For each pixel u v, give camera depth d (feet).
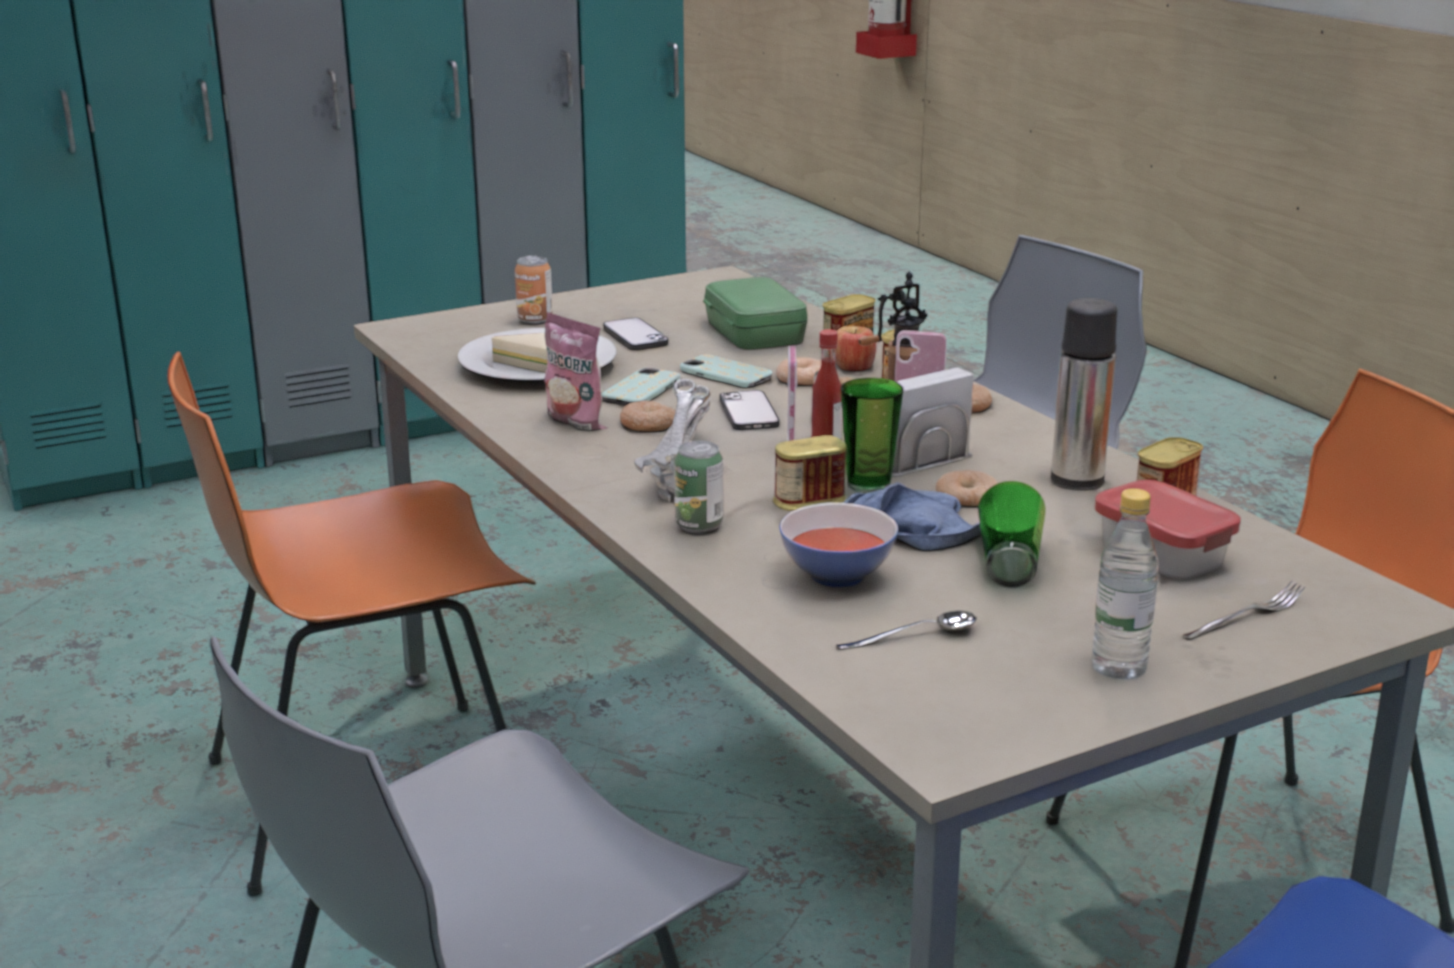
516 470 8.392
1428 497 8.528
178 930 8.884
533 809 7.237
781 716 10.827
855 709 6.165
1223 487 14.199
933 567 7.242
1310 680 6.408
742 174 24.839
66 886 9.235
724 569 7.227
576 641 11.748
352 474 14.489
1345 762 10.337
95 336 13.536
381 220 14.284
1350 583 7.100
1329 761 10.347
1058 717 6.114
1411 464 8.654
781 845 9.548
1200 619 6.805
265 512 9.925
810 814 9.826
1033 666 6.455
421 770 7.389
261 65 13.405
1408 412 8.683
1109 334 7.725
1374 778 7.144
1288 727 9.861
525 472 8.289
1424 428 8.581
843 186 22.374
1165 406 15.963
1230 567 7.239
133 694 11.107
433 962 5.862
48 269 13.200
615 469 8.244
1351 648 6.586
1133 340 10.765
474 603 12.279
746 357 9.776
